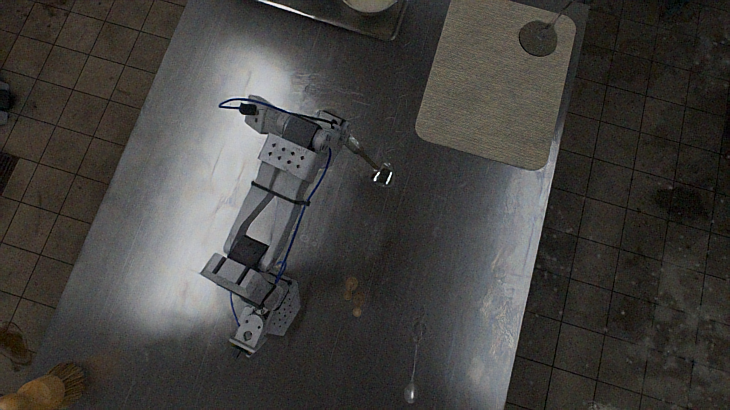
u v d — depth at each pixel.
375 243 0.509
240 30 0.566
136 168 0.527
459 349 0.485
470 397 0.475
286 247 0.508
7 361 1.246
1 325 1.266
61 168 1.365
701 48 1.458
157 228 0.512
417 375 0.480
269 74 0.553
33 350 1.252
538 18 0.568
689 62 1.447
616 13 1.484
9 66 1.436
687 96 1.422
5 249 1.312
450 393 0.476
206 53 0.559
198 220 0.514
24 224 1.328
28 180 1.356
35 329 1.264
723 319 1.277
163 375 0.479
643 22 1.477
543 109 0.542
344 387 0.477
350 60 0.558
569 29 0.565
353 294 0.497
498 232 0.513
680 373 1.245
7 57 1.442
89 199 1.344
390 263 0.505
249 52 0.560
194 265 0.504
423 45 0.563
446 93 0.546
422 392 0.476
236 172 0.527
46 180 1.356
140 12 1.479
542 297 1.288
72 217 1.333
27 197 1.345
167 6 1.484
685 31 1.471
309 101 0.546
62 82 1.425
